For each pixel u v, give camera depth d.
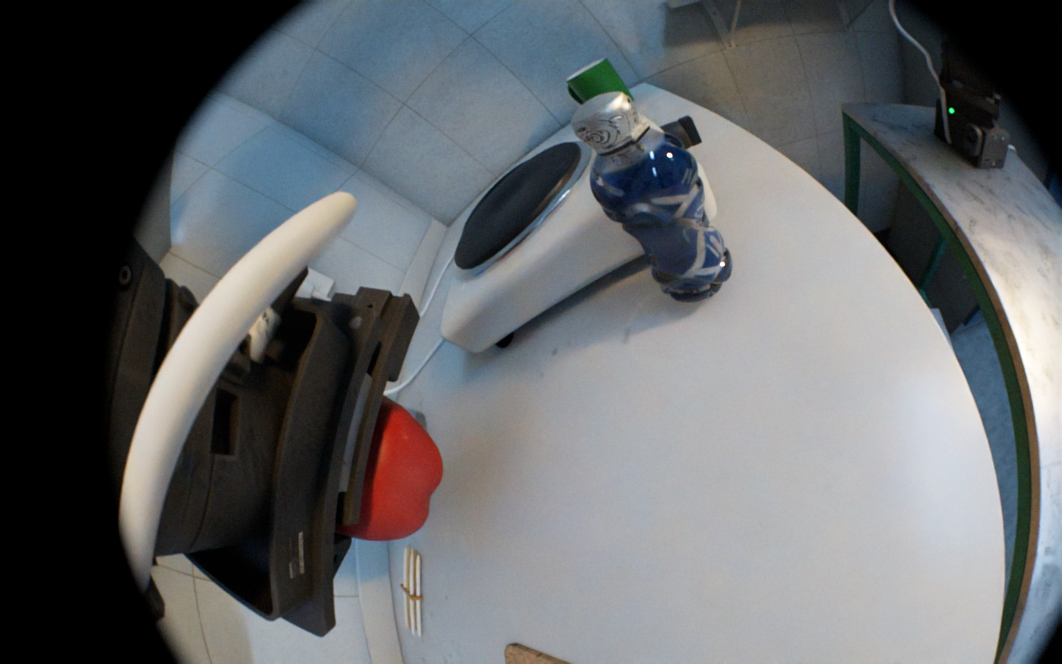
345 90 0.187
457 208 0.578
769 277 0.137
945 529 0.059
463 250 0.210
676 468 0.139
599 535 0.150
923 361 0.082
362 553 0.267
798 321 0.124
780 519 0.106
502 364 0.245
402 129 0.341
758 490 0.115
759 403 0.125
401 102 0.283
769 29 0.189
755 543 0.108
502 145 0.458
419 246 0.509
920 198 0.158
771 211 0.145
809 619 0.083
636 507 0.144
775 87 0.329
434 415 0.298
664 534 0.132
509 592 0.171
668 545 0.129
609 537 0.147
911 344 0.087
